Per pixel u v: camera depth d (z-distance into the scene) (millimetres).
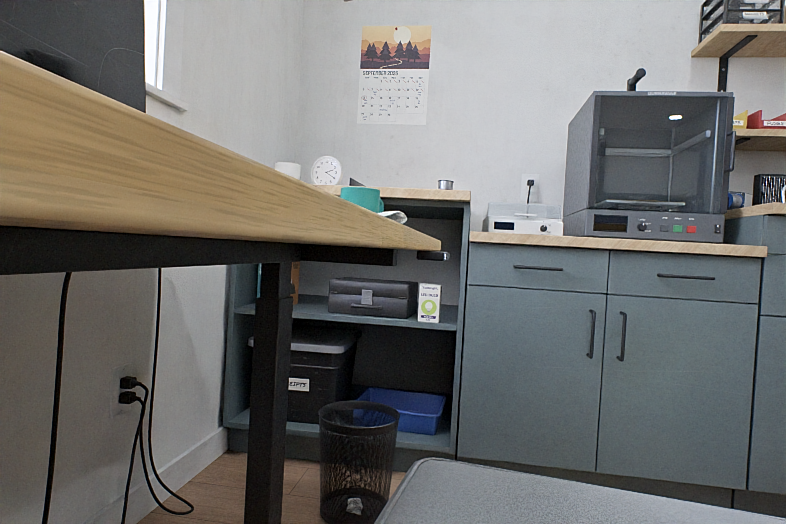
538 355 1486
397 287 1607
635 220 1547
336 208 258
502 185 2105
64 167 86
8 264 374
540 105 2079
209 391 1599
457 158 2131
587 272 1464
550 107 2073
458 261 2126
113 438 1168
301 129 2233
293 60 2143
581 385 1468
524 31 2087
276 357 1020
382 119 2176
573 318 1470
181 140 119
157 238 550
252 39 1751
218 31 1523
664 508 522
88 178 91
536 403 1488
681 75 1998
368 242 345
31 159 79
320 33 2217
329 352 1636
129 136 101
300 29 2203
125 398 1165
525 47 2086
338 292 1646
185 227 125
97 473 1123
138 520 1256
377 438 1268
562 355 1476
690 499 1492
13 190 77
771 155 1952
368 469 1266
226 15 1565
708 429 1418
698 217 1520
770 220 1391
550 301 1480
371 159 2187
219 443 1657
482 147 2116
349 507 1333
